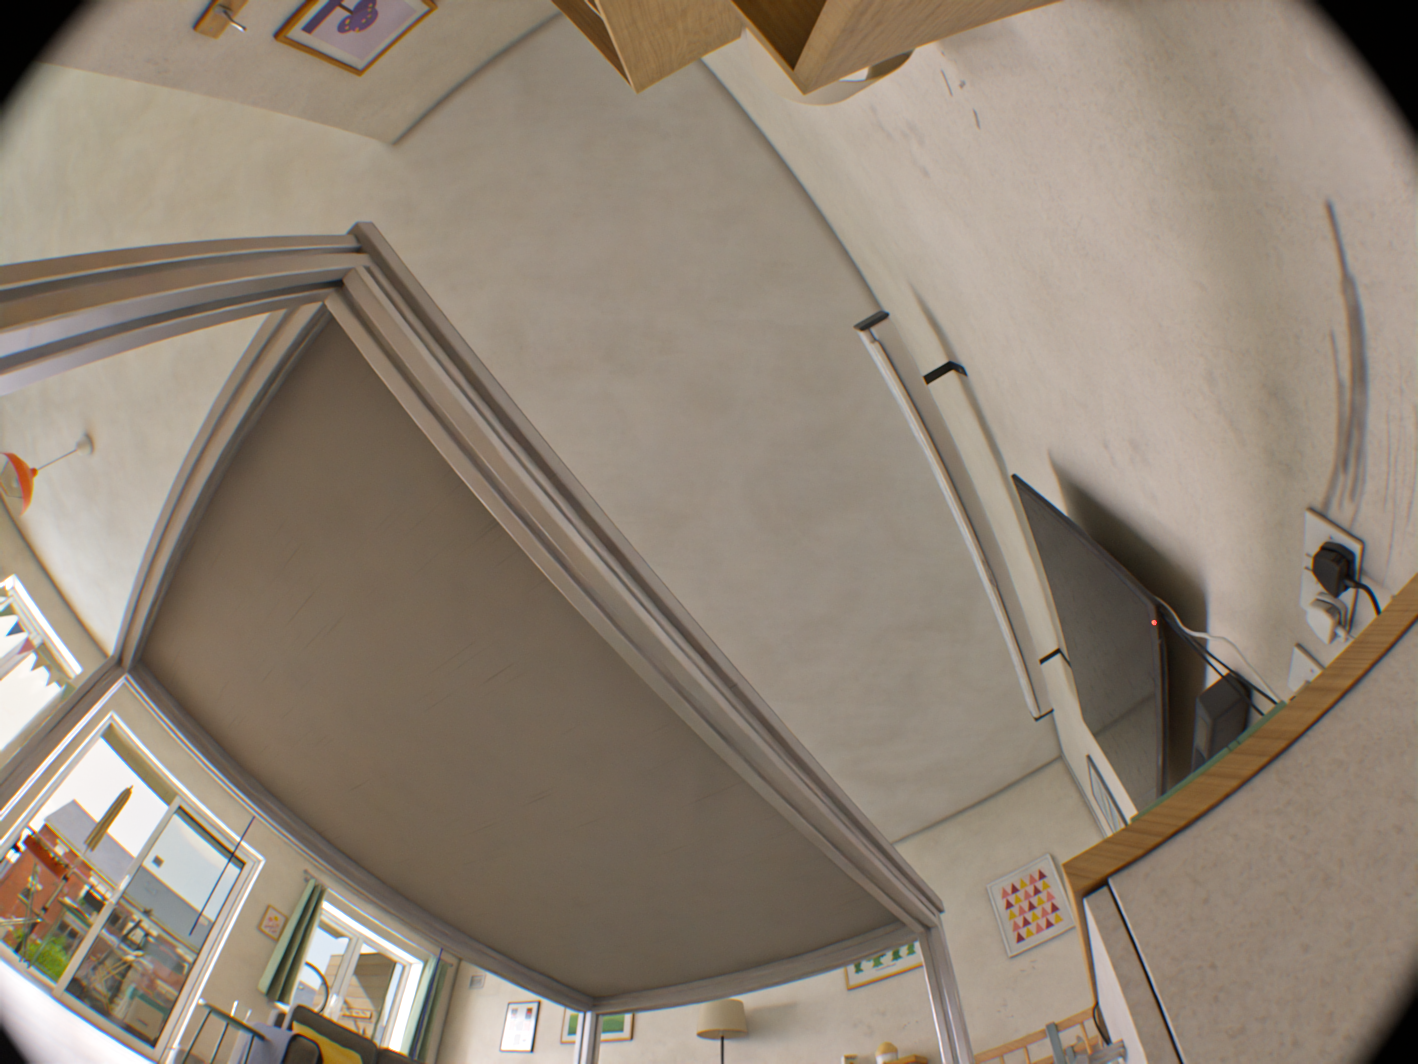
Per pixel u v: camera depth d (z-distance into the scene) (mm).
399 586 607
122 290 168
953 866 2871
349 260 396
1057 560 1127
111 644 2721
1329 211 171
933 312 1351
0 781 345
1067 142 425
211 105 1252
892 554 2308
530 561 591
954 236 913
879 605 2423
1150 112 280
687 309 1872
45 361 137
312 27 680
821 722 2740
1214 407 460
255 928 2886
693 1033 2817
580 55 1394
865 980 2571
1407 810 122
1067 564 1064
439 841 850
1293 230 216
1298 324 265
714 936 983
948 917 2618
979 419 1547
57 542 2296
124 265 170
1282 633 468
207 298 243
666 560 2330
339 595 615
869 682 2623
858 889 897
